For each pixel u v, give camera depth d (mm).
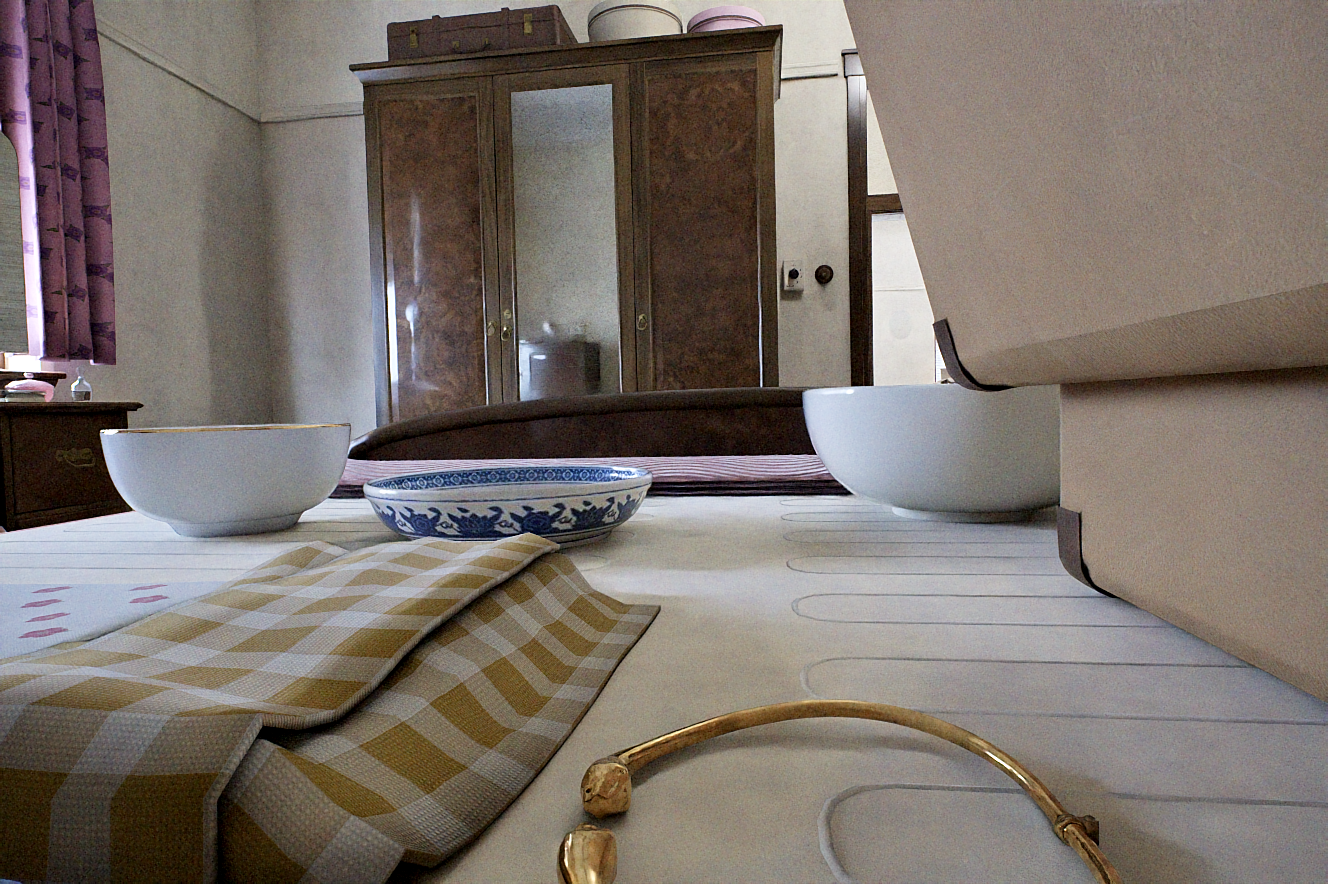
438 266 2896
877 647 319
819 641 328
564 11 3393
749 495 870
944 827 183
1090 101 199
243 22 3516
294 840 147
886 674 287
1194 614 285
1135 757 216
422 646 239
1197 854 170
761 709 236
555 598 337
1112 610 365
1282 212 146
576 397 1262
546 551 366
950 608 376
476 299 2882
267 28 3594
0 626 361
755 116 2710
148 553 582
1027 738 230
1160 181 180
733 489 880
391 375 2947
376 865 146
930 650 313
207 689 190
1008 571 454
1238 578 257
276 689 199
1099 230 213
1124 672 283
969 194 301
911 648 316
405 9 3495
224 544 618
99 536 677
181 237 3119
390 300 2933
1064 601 384
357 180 3564
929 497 602
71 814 147
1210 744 223
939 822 185
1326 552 218
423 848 163
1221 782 201
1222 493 264
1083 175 213
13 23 2328
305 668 212
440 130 2872
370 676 208
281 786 153
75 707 162
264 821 148
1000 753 204
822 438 657
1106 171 201
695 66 2728
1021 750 222
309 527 702
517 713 242
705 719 249
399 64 2848
